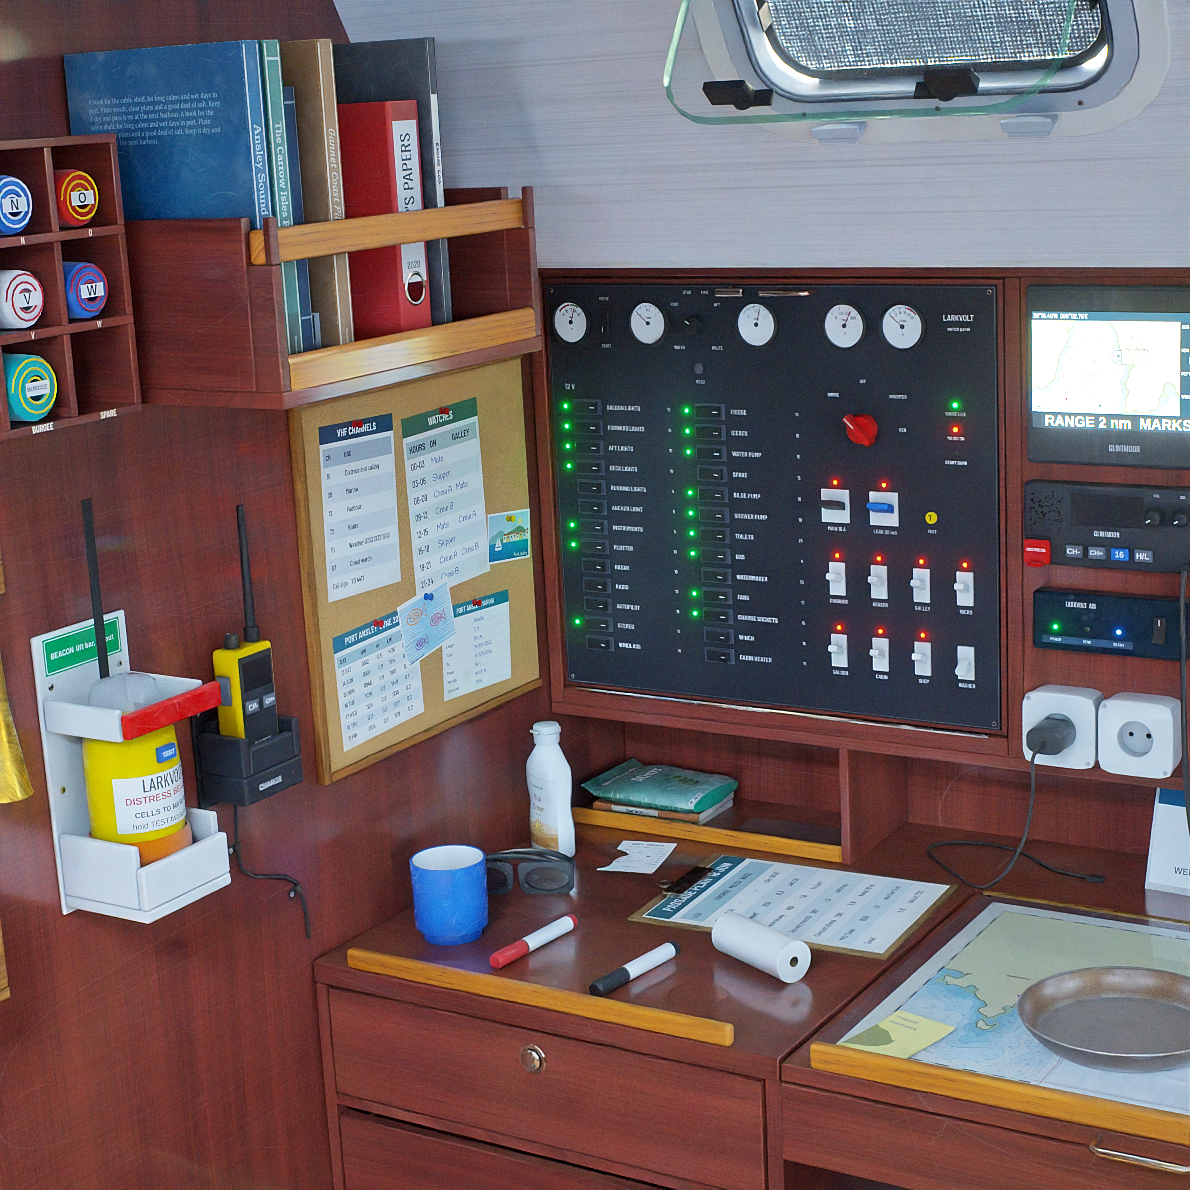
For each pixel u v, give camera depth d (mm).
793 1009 2177
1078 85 1939
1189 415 2208
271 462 2248
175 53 1882
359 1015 2346
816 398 2448
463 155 2347
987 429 2347
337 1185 2423
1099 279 2247
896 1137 2019
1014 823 2627
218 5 2126
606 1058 2178
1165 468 2241
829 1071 2041
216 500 2181
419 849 2526
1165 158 1962
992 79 1997
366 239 1963
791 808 2778
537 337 2194
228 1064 2263
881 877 2509
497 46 2219
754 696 2579
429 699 2507
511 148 2309
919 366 2373
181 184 1911
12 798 1915
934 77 1781
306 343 1986
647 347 2550
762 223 2228
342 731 2371
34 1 1922
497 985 2233
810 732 2551
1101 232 2050
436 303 2123
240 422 2202
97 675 2048
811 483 2476
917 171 2096
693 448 2548
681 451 2557
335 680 2355
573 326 2597
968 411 2355
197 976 2211
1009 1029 2111
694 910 2440
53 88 1950
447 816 2570
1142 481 2271
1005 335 2313
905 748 2487
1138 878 2474
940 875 2518
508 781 2676
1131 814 2544
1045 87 1962
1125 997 2143
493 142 2314
